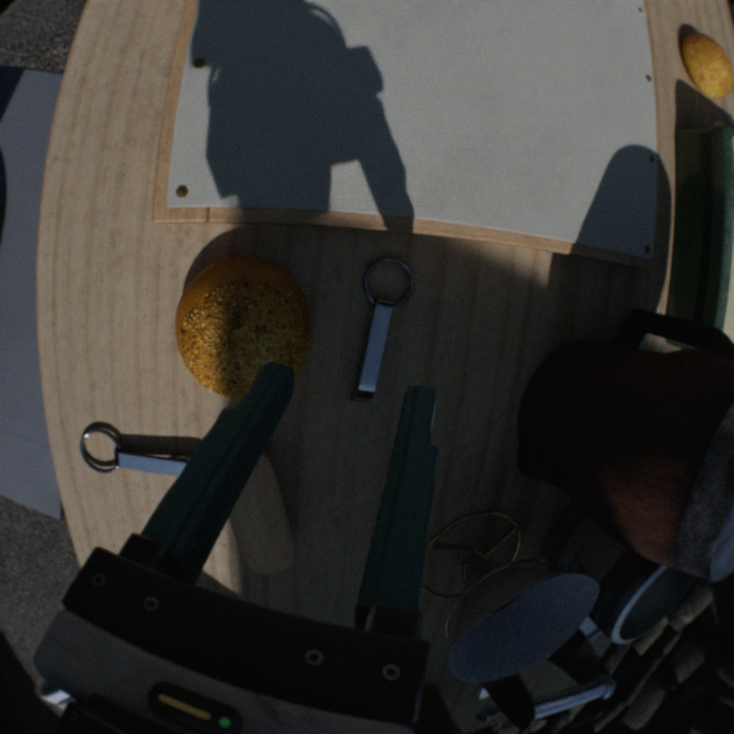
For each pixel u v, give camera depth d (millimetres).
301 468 278
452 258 266
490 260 273
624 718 908
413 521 118
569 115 238
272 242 236
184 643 72
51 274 204
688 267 299
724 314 273
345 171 216
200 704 60
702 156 262
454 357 285
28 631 1038
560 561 338
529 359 301
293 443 272
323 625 81
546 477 293
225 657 71
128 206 208
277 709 63
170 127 187
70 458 234
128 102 190
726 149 236
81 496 243
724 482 150
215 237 227
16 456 268
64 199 195
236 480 136
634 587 259
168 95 182
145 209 212
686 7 254
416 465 137
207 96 186
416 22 199
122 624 72
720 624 742
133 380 235
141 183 207
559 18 215
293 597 307
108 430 238
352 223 227
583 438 237
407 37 201
